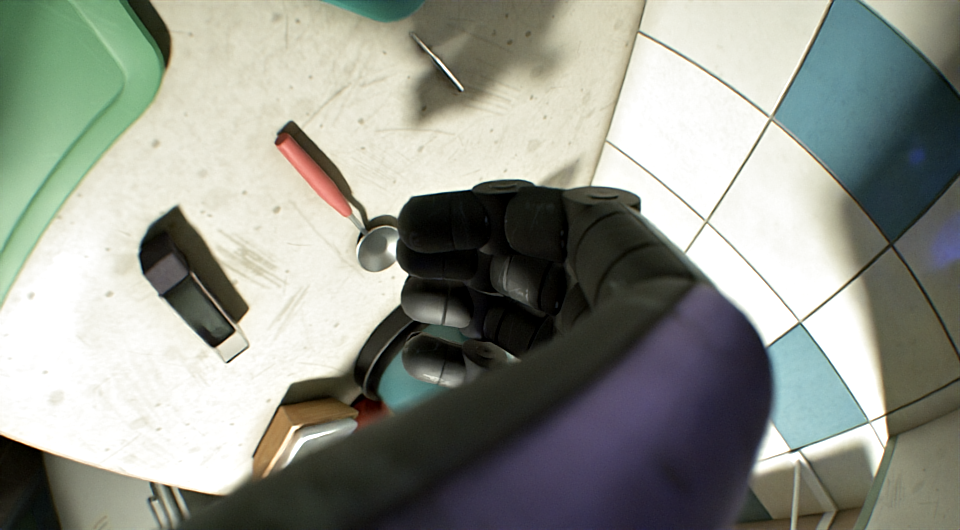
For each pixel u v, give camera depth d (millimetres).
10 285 95
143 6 73
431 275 170
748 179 294
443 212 127
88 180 112
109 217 134
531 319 180
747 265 358
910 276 182
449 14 176
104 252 144
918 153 122
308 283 292
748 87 228
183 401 274
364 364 426
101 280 152
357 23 151
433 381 208
